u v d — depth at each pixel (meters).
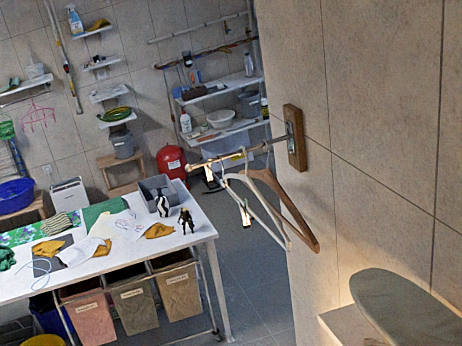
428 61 0.683
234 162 4.932
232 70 4.594
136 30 4.330
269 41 1.173
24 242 3.162
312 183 1.186
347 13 0.834
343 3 0.836
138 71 4.491
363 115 0.884
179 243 2.675
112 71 4.462
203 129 4.644
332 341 1.369
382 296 0.823
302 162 1.180
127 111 4.386
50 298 3.568
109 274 3.142
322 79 0.987
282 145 1.295
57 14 4.191
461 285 0.760
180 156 4.565
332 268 1.222
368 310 0.807
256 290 3.343
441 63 0.662
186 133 4.722
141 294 2.863
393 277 0.852
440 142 0.710
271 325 3.040
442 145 0.708
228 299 3.346
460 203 0.708
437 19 0.643
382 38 0.765
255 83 4.676
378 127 0.850
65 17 4.210
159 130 4.766
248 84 4.275
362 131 0.903
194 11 4.318
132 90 4.562
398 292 0.821
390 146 0.833
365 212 0.982
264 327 3.043
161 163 4.607
